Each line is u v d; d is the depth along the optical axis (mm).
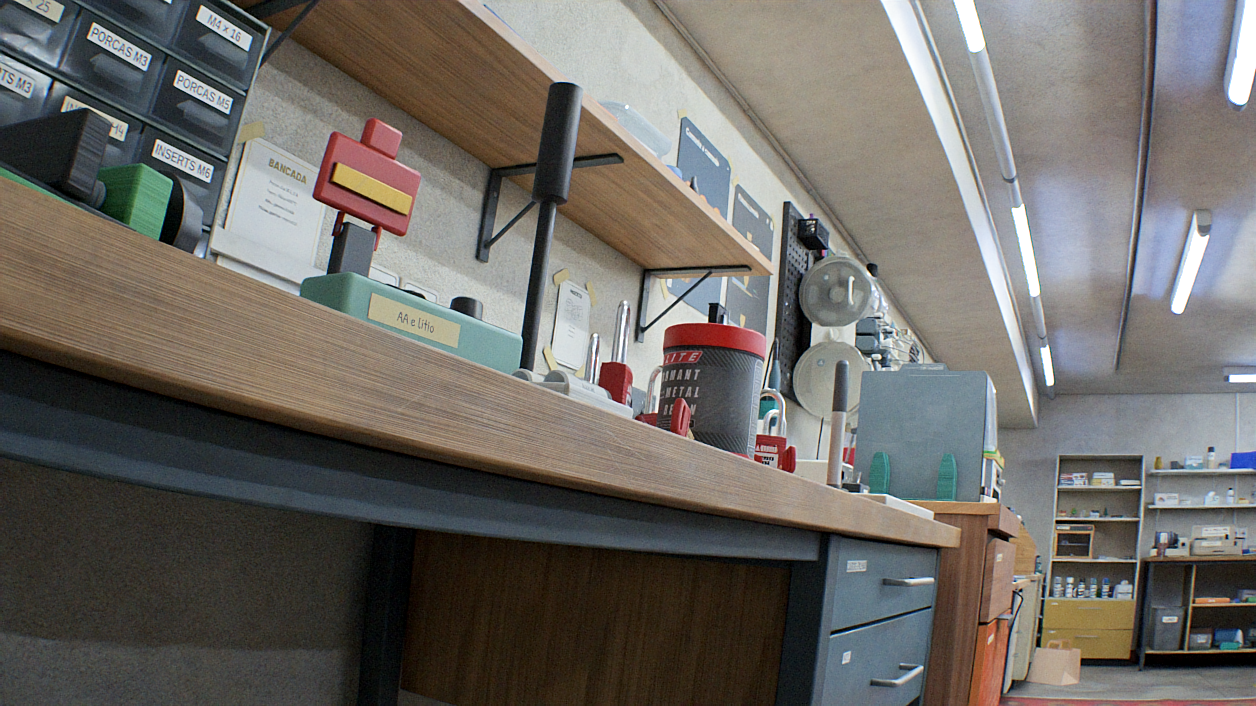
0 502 699
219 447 276
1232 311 4390
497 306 1442
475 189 1391
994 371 5247
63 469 222
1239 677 4920
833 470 884
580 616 1012
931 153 2533
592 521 487
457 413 327
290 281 1054
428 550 1135
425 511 368
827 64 2135
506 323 1463
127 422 244
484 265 1412
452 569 1110
